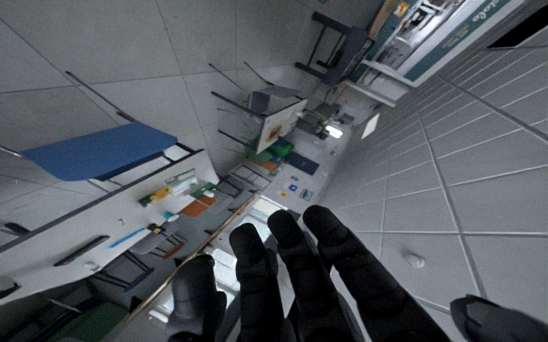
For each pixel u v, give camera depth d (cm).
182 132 146.6
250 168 372.5
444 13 409.9
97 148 51.6
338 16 227.3
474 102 174.8
